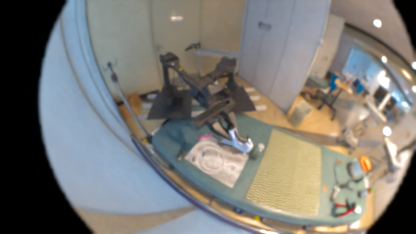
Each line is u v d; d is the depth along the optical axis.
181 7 1.363
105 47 0.929
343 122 1.899
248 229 0.161
